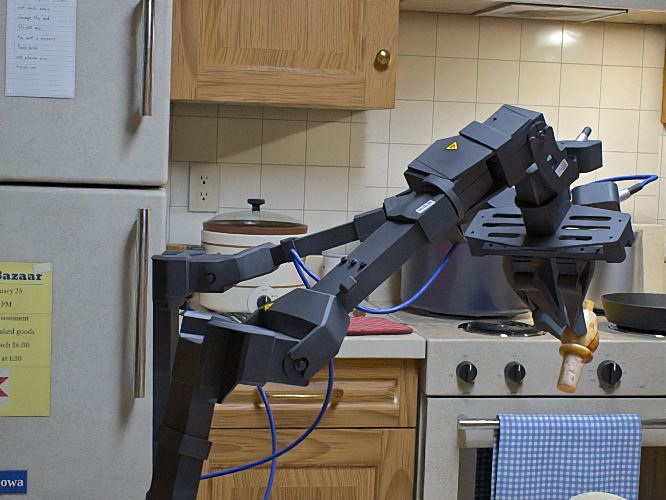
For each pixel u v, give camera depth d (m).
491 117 1.133
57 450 2.375
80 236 2.349
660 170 3.332
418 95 3.200
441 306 2.853
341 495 2.607
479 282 2.831
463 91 3.220
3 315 2.335
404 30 3.179
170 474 0.976
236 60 2.808
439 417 2.590
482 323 2.762
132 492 2.407
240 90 2.808
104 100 2.335
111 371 2.381
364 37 2.850
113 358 2.379
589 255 1.156
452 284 2.840
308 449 2.585
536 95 3.255
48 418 2.367
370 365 2.593
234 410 2.551
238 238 2.747
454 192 1.078
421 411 2.628
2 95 2.303
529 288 1.202
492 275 2.833
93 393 2.378
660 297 2.956
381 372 2.599
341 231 1.387
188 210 3.122
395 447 2.617
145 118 2.351
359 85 2.855
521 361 2.617
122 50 2.333
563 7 2.900
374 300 3.132
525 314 2.997
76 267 2.353
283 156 3.152
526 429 2.550
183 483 0.971
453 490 2.609
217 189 3.125
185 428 0.969
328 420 2.587
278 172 3.154
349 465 2.606
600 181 1.412
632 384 2.665
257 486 2.575
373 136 3.188
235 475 2.569
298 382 0.987
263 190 3.151
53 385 2.364
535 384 2.627
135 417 2.396
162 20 2.342
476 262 2.827
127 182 2.358
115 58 2.332
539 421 2.561
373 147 3.191
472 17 3.207
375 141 3.190
